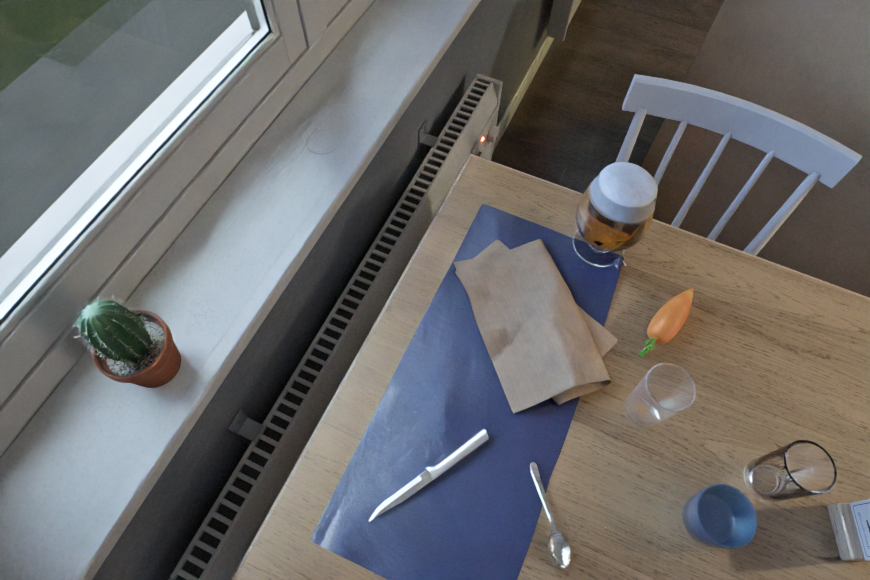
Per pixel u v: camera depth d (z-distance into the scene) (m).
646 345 0.843
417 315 0.861
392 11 1.070
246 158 0.881
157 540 0.778
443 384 0.806
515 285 0.862
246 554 0.694
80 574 0.589
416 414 0.784
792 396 0.807
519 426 0.778
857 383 0.819
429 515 0.719
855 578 0.689
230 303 0.754
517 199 0.975
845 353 0.843
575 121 2.088
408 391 0.800
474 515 0.720
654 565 0.695
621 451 0.765
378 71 0.986
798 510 0.729
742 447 0.770
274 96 0.900
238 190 0.849
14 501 0.624
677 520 0.722
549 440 0.769
